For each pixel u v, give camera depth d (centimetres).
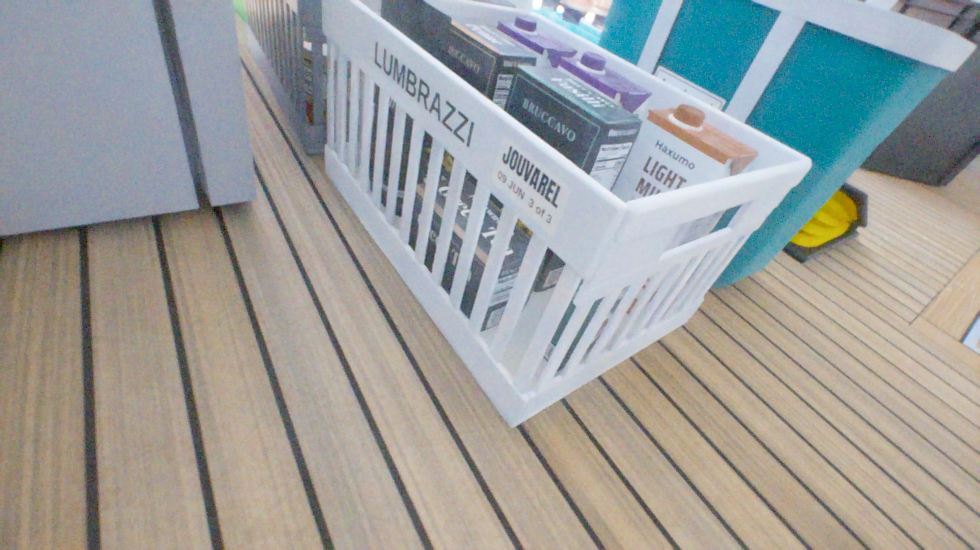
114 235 37.7
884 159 126.2
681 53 50.5
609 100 38.8
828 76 39.9
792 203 46.0
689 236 41.0
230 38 33.8
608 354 37.2
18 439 24.9
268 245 41.6
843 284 67.9
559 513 29.8
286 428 29.3
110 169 34.3
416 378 34.9
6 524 22.1
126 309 32.8
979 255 96.6
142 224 39.4
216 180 39.9
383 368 34.8
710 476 35.3
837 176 47.0
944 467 43.2
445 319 37.7
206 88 34.9
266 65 65.5
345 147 52.1
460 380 35.9
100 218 36.0
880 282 72.0
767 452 38.7
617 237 22.1
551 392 33.8
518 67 39.4
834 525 34.9
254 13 67.7
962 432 48.1
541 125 38.7
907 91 39.4
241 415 29.2
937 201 123.3
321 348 34.7
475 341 34.5
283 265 40.2
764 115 45.0
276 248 41.6
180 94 35.7
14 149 30.2
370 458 29.3
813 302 61.1
